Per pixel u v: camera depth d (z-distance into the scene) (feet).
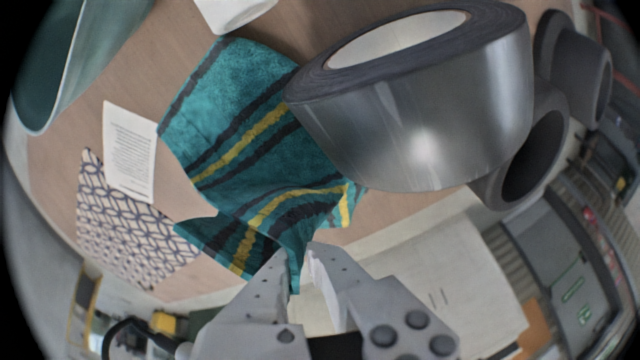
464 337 2.860
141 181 0.569
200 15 0.319
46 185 0.334
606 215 2.825
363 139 0.216
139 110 0.418
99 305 8.384
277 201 0.384
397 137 0.195
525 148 0.537
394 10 0.398
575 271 3.279
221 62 0.397
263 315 0.177
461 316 3.194
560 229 4.546
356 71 0.198
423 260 4.467
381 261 4.968
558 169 4.928
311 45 0.441
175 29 0.318
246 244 0.408
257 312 0.181
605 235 2.503
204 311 6.523
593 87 0.250
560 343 2.053
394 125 0.184
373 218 0.927
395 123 0.182
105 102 0.345
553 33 0.330
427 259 4.434
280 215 0.343
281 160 0.542
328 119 0.216
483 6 0.178
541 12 0.322
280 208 0.361
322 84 0.226
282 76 0.430
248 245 0.409
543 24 0.339
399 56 0.170
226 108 0.469
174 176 0.598
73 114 0.289
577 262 3.382
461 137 0.176
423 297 3.890
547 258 4.382
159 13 0.267
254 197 0.422
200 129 0.498
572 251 3.754
